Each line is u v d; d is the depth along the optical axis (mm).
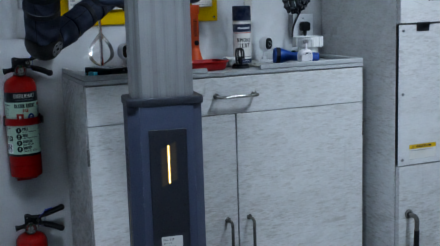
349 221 2526
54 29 1786
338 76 2426
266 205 2389
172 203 1545
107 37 2470
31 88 2292
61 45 1846
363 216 2626
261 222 2391
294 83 2366
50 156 2452
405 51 2353
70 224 2512
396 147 2413
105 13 1996
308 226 2464
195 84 2232
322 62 2395
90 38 2448
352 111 2467
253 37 2680
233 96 2240
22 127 2289
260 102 2327
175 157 1531
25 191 2436
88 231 2242
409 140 2409
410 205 2443
